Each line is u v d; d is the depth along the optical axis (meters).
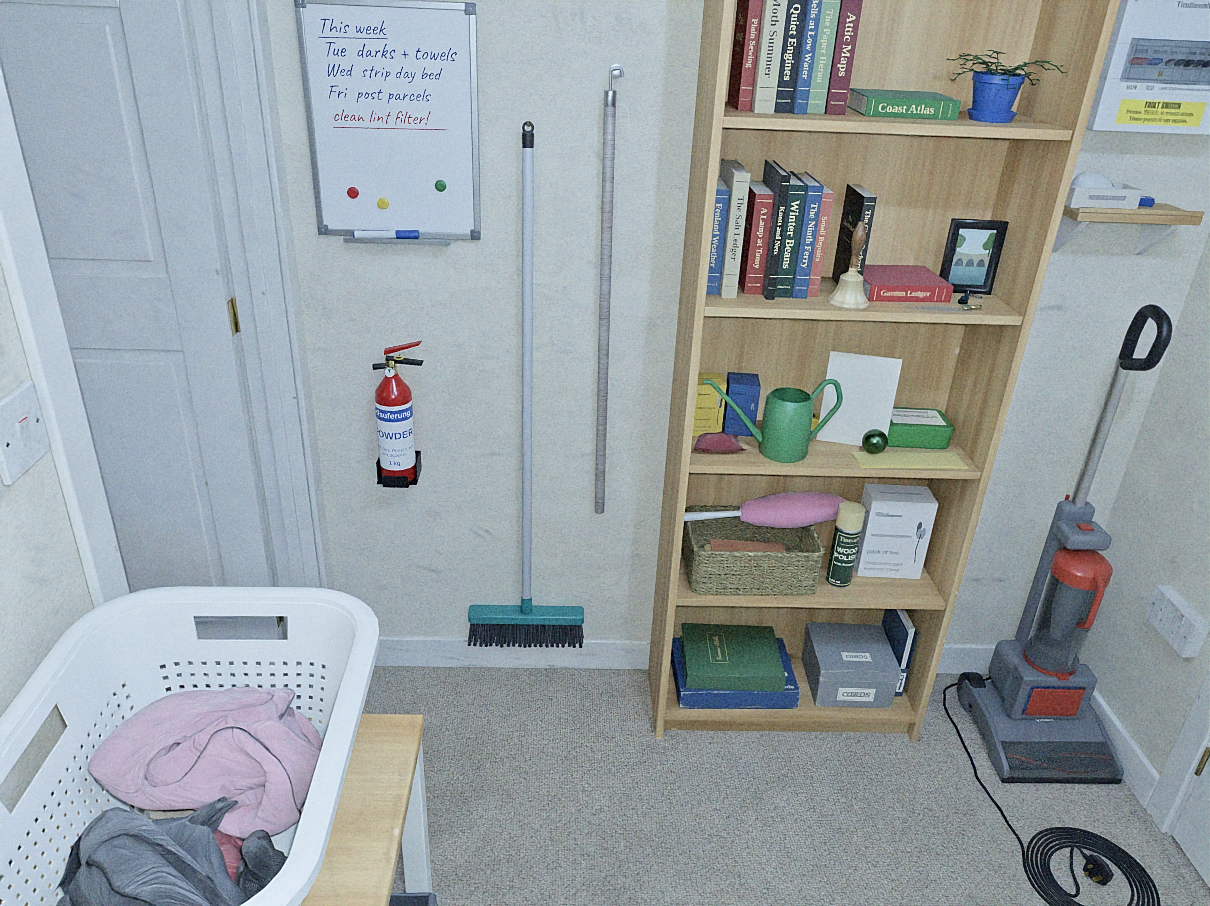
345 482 2.197
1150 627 2.129
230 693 0.987
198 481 2.071
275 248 1.859
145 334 1.896
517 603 2.378
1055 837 2.030
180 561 2.163
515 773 2.134
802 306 1.766
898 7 1.720
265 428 2.047
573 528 2.275
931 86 1.787
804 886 1.896
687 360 1.828
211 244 1.812
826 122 1.588
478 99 1.802
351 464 2.174
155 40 1.639
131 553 2.149
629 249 1.950
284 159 1.846
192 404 1.982
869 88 1.786
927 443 2.003
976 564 2.359
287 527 2.156
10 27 1.626
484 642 2.382
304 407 2.034
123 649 1.035
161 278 1.842
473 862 1.915
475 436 2.148
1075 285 2.014
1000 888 1.911
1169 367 2.084
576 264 1.962
